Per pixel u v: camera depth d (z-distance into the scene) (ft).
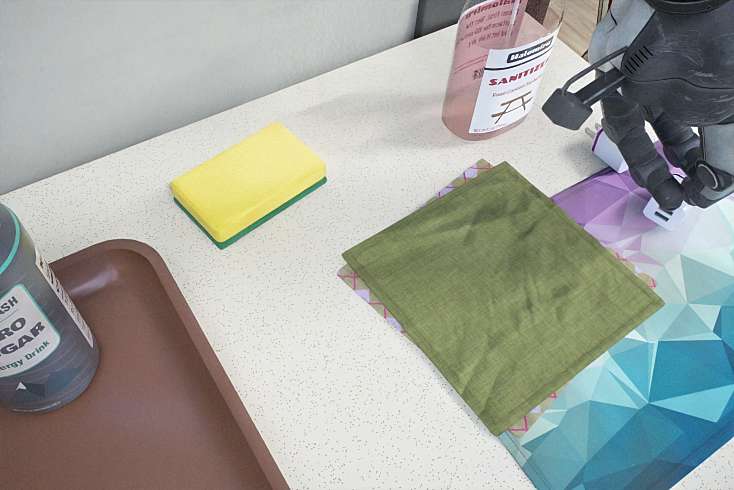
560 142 2.003
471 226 1.780
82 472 1.249
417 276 1.672
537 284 1.677
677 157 1.591
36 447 1.272
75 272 1.458
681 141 1.582
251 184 1.721
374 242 1.736
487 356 1.550
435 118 2.037
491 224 1.785
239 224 1.675
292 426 1.440
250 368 1.516
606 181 1.910
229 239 1.698
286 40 2.012
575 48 7.129
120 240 1.491
